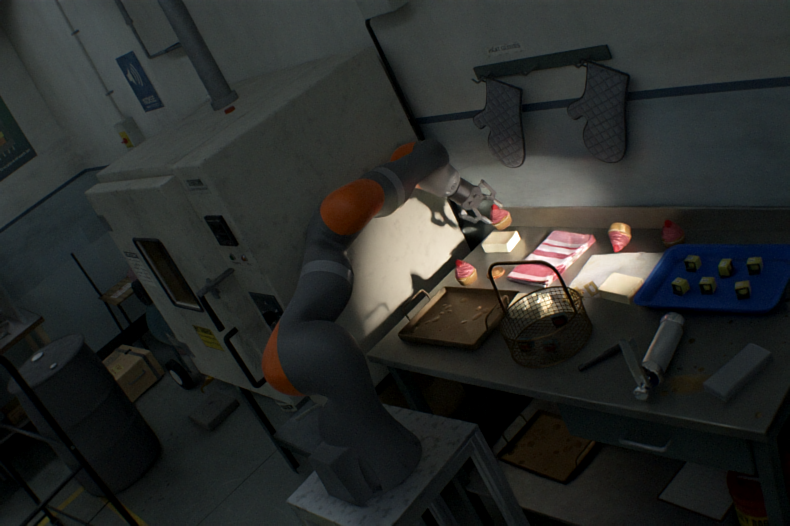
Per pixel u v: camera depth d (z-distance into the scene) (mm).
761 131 1828
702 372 1629
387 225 2564
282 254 2324
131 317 5590
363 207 2092
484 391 2954
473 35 2294
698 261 1926
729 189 1997
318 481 2104
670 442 1635
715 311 1773
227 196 2206
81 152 5186
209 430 4055
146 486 3843
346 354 1844
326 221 2100
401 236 2602
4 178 4978
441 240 2712
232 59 3241
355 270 2491
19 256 5066
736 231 2003
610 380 1753
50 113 5161
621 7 1900
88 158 5156
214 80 2727
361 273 2506
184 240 2398
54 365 3677
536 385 1863
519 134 2333
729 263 1848
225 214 2223
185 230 2352
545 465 2460
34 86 5079
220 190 2191
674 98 1954
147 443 3972
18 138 5026
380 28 2541
